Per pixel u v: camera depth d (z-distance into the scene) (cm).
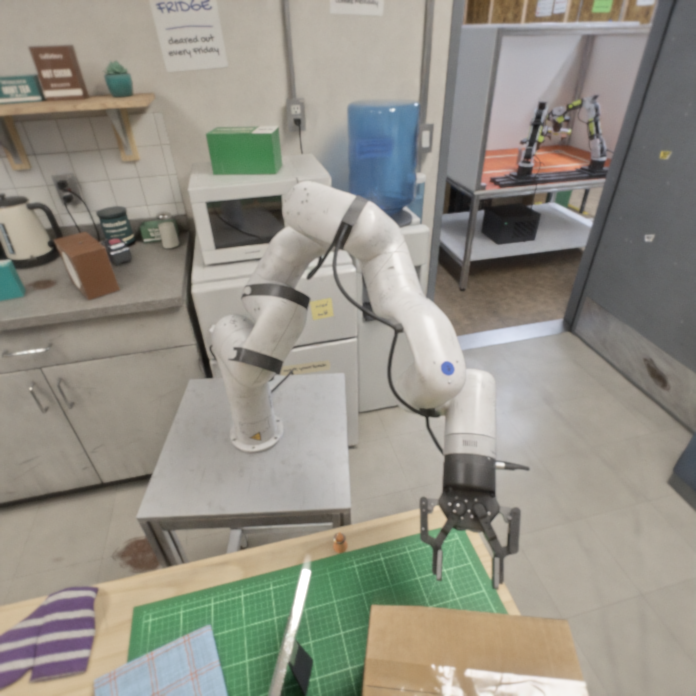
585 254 262.8
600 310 251.4
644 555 161.2
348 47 165.8
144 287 145.5
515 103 357.6
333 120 178.9
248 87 165.4
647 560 159.7
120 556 165.4
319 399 114.7
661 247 207.7
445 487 63.2
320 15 158.2
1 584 157.7
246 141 144.2
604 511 176.3
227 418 109.8
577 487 185.8
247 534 171.9
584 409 223.3
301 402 113.9
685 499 178.7
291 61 161.6
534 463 196.6
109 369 152.0
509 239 335.0
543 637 51.3
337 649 68.5
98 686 64.5
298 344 163.3
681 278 200.3
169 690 64.2
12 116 153.2
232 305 147.9
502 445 205.5
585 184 298.8
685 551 162.0
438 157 197.8
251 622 72.0
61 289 145.7
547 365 252.8
